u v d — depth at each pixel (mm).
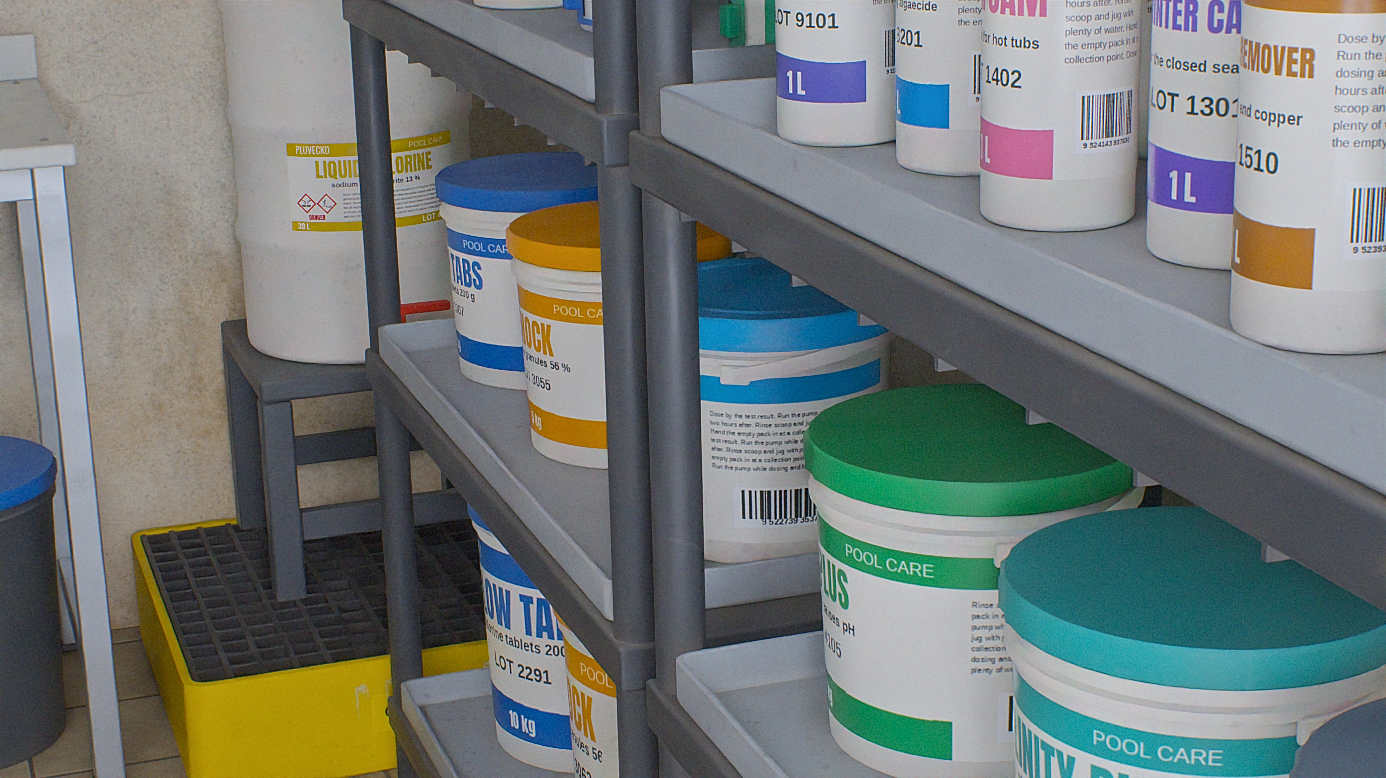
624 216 1685
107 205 3175
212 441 3310
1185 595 1250
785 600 1858
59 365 2670
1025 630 1247
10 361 3185
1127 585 1266
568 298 2131
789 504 1900
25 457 2931
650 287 1606
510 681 2538
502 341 2427
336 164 2908
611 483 1752
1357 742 1069
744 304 1895
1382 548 816
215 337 3272
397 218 2946
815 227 1291
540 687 2510
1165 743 1205
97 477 3268
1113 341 995
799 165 1318
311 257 2945
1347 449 840
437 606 3013
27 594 2867
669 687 1685
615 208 1684
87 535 2732
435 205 2978
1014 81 1217
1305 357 988
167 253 3219
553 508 2073
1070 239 1216
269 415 2940
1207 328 921
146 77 3149
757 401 1871
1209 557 1304
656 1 1544
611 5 1642
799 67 1480
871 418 1576
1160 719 1196
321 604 3005
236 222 3050
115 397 3247
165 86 3160
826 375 1874
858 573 1505
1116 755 1221
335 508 3002
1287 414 874
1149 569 1289
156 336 3244
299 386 2943
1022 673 1278
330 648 2892
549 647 2489
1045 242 1211
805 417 1879
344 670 2804
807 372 1868
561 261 2114
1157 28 1137
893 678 1507
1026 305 1069
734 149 1417
